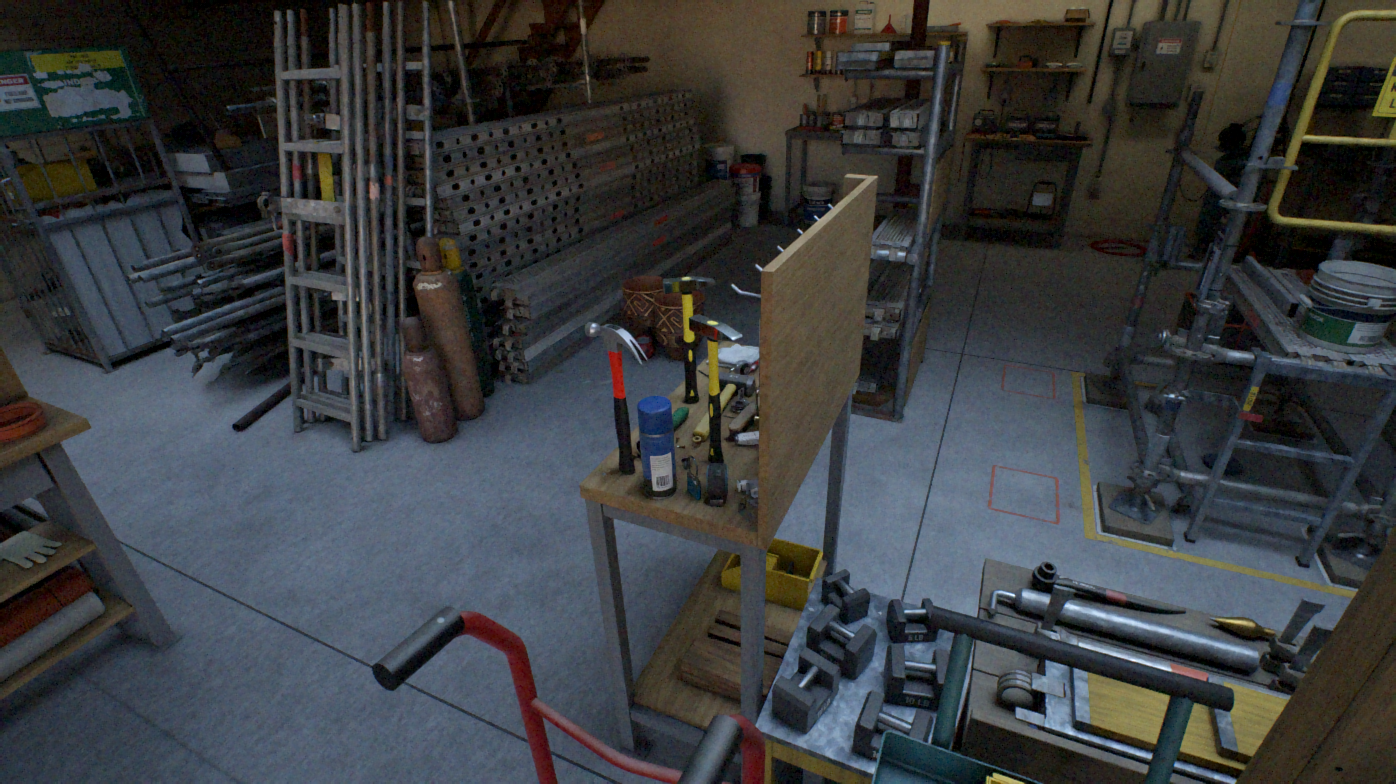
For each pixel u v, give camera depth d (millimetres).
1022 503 2635
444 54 7899
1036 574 1402
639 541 2498
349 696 1922
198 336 3603
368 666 2015
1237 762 973
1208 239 5216
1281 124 4699
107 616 1948
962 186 6191
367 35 2719
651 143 4964
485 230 3530
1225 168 4910
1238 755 970
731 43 6472
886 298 3007
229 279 3491
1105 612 1295
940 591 2234
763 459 1108
